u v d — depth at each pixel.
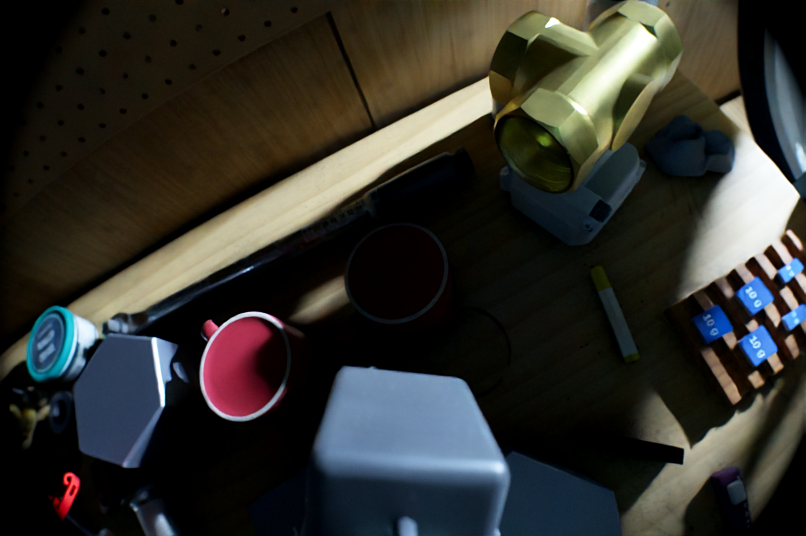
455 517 0.055
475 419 0.069
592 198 0.280
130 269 0.465
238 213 0.458
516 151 0.271
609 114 0.219
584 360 0.312
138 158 0.367
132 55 0.271
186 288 0.398
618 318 0.306
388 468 0.054
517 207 0.371
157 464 0.306
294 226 0.431
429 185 0.376
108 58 0.263
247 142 0.412
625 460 0.276
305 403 0.293
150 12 0.252
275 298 0.400
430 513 0.055
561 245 0.354
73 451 0.382
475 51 0.432
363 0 0.333
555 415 0.300
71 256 0.425
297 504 0.269
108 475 0.354
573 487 0.209
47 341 0.391
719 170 0.341
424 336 0.301
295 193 0.449
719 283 0.293
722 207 0.332
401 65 0.410
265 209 0.450
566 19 0.439
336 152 0.478
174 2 0.255
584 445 0.265
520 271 0.353
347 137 0.465
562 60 0.230
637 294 0.322
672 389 0.287
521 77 0.250
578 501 0.205
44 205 0.353
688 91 0.388
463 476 0.055
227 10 0.282
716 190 0.340
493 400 0.315
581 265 0.343
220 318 0.405
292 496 0.272
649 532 0.252
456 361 0.334
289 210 0.441
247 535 0.312
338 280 0.391
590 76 0.217
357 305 0.269
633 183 0.315
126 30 0.254
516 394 0.313
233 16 0.283
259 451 0.340
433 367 0.337
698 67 0.632
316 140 0.450
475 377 0.326
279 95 0.381
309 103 0.404
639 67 0.221
